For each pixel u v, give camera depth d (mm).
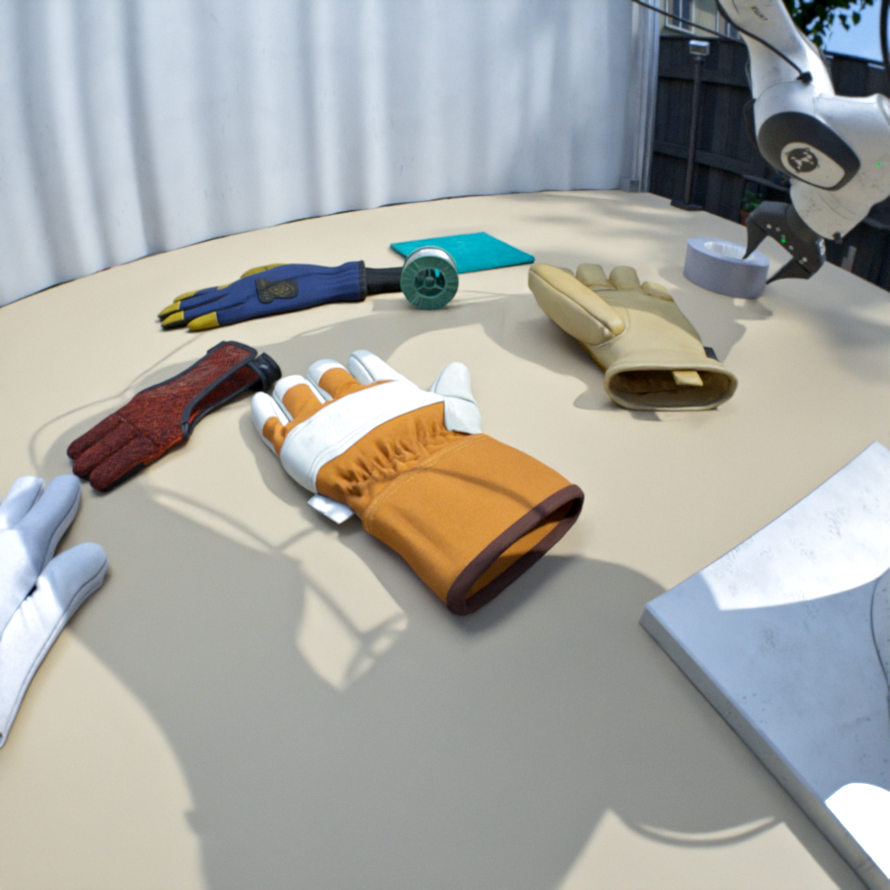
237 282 608
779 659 218
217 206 913
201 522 329
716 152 2591
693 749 203
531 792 195
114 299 702
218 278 728
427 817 187
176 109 766
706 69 2385
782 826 163
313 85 858
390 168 1039
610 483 356
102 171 759
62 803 168
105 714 212
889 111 314
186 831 171
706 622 242
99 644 246
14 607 222
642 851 167
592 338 462
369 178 1011
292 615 273
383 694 237
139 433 382
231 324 584
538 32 968
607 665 245
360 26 820
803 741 181
